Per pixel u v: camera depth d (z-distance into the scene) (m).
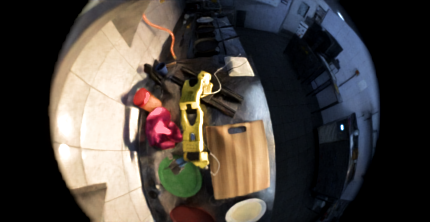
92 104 0.130
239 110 0.463
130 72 0.326
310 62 1.062
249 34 2.036
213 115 0.457
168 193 0.331
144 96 0.329
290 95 1.442
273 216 0.746
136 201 0.199
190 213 0.292
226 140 0.404
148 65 0.363
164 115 0.455
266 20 1.782
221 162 0.375
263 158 0.373
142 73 0.426
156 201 0.305
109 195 0.089
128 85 0.323
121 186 0.169
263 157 0.374
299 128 1.249
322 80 1.167
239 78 0.521
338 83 0.713
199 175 0.362
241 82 0.513
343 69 0.483
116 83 0.245
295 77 1.586
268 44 1.915
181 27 0.863
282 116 1.324
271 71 1.601
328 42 0.490
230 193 0.325
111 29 0.123
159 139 0.390
